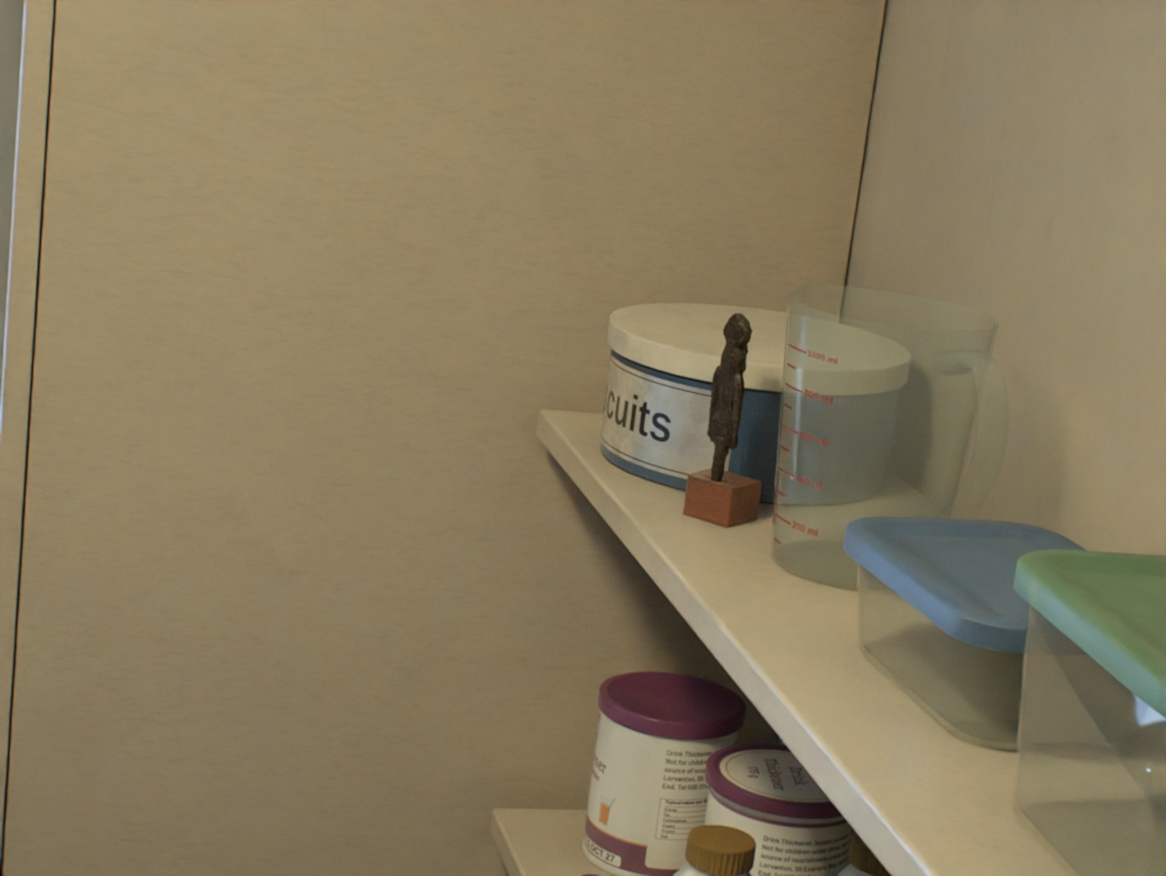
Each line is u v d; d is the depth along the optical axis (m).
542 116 1.564
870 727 1.042
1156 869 0.919
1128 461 1.219
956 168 1.466
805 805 1.420
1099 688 1.136
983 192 1.423
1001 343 1.384
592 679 1.679
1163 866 0.923
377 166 1.547
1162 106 1.205
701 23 1.572
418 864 1.686
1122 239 1.240
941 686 1.110
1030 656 1.174
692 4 1.567
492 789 1.684
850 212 1.632
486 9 1.536
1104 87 1.271
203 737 1.623
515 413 1.614
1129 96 1.242
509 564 1.642
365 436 1.593
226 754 1.630
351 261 1.560
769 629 1.166
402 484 1.608
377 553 1.617
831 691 1.084
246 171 1.528
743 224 1.616
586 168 1.580
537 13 1.545
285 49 1.513
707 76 1.583
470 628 1.648
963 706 1.085
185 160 1.517
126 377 1.545
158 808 1.629
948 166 1.479
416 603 1.633
